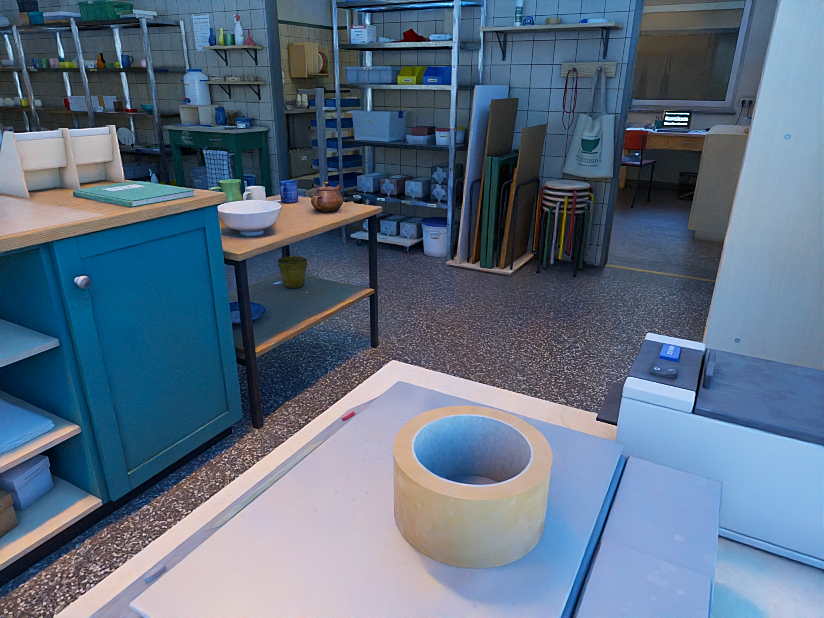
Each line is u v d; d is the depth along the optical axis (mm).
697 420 469
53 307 1469
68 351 1523
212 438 2123
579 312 3391
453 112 3915
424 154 4635
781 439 442
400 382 543
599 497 395
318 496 394
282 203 2731
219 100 5513
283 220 2401
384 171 4870
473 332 3112
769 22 6216
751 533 478
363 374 2660
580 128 3927
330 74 8987
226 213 2072
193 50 5468
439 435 398
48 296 1464
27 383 1688
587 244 3987
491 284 3850
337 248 4653
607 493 417
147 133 6161
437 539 335
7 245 1307
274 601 315
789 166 880
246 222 2086
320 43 8650
